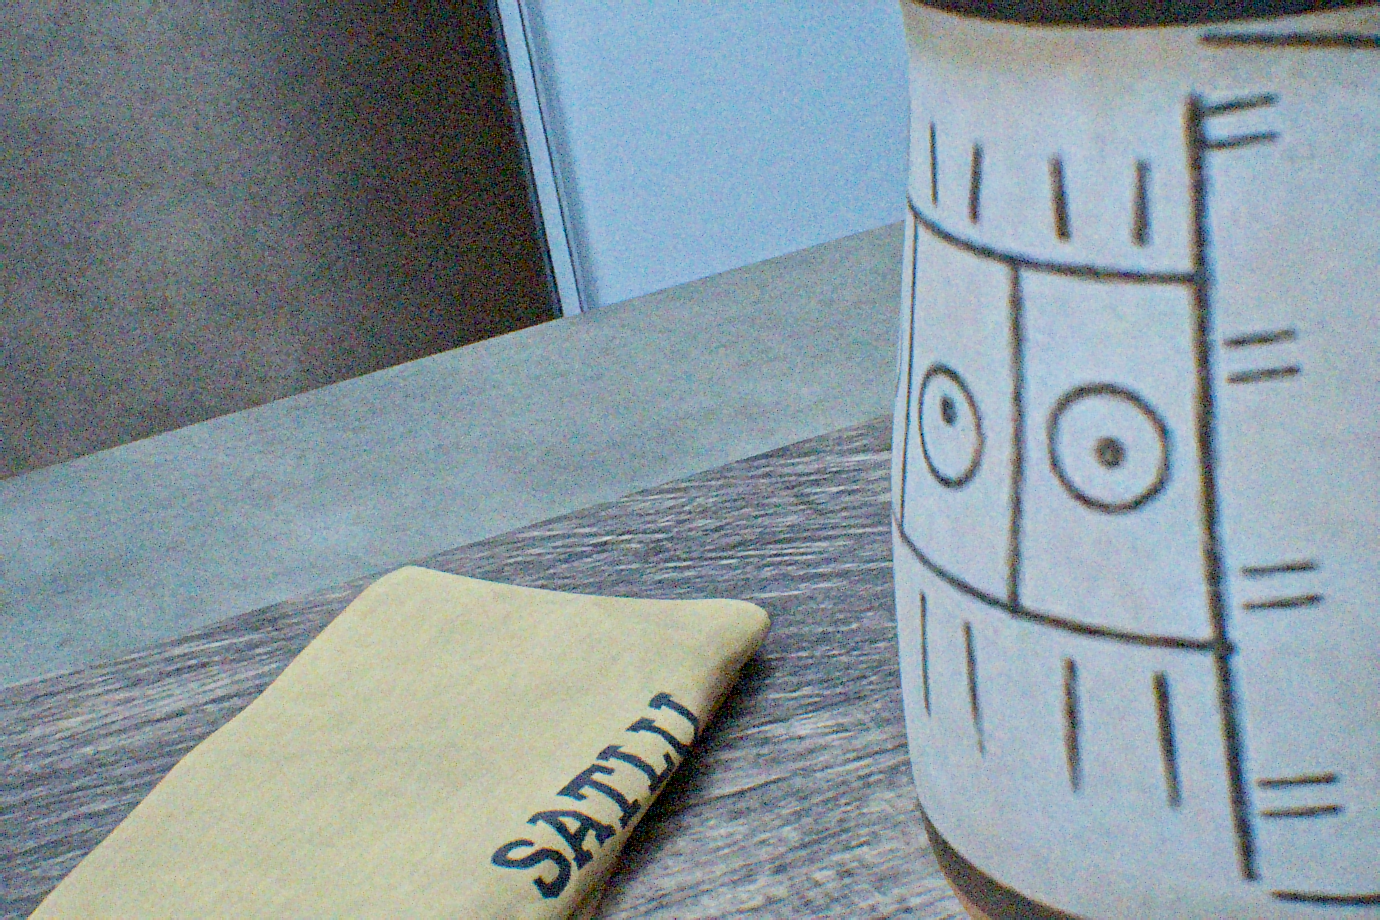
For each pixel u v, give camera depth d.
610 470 0.724
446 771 0.566
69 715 0.646
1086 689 0.403
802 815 0.561
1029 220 0.391
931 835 0.453
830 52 2.907
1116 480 0.391
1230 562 0.387
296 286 2.777
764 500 0.692
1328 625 0.386
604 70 2.841
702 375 0.770
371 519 0.719
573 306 2.977
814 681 0.608
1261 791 0.396
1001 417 0.402
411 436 0.763
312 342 2.802
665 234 2.921
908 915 0.524
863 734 0.585
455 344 2.869
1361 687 0.388
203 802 0.569
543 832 0.536
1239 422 0.382
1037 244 0.391
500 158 2.833
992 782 0.423
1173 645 0.393
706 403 0.753
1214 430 0.383
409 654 0.615
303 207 2.754
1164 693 0.396
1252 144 0.373
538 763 0.562
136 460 0.777
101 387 2.743
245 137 2.709
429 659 0.612
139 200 2.692
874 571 0.650
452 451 0.750
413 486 0.733
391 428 0.770
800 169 2.940
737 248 2.949
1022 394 0.398
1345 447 0.380
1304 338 0.377
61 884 0.556
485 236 2.850
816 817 0.559
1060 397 0.394
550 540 0.690
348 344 2.818
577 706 0.580
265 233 2.747
